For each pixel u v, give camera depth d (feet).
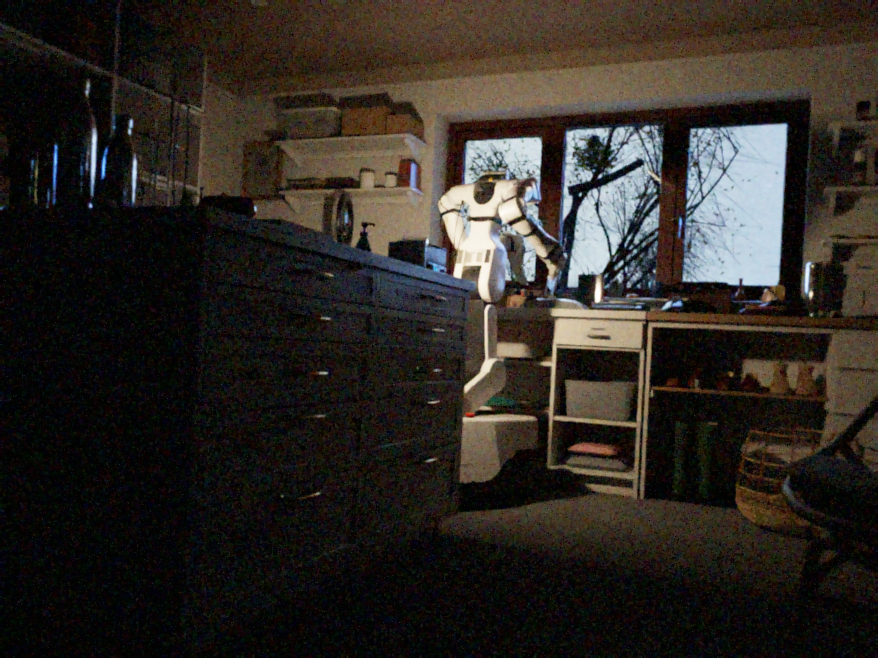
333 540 6.567
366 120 15.543
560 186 15.577
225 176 17.502
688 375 13.751
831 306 13.000
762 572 8.420
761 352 13.312
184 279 4.892
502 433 11.204
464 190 12.243
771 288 13.571
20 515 5.398
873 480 5.592
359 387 6.827
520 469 11.425
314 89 16.941
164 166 14.082
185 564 4.828
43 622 5.448
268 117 17.424
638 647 6.043
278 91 17.291
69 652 5.348
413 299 7.845
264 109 17.471
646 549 9.135
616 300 13.023
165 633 4.860
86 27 11.556
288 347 5.768
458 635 6.080
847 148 13.003
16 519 5.411
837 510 5.650
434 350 8.365
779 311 11.661
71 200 5.437
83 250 5.222
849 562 9.075
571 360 14.004
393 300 7.377
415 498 8.126
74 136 5.439
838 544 6.139
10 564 5.383
